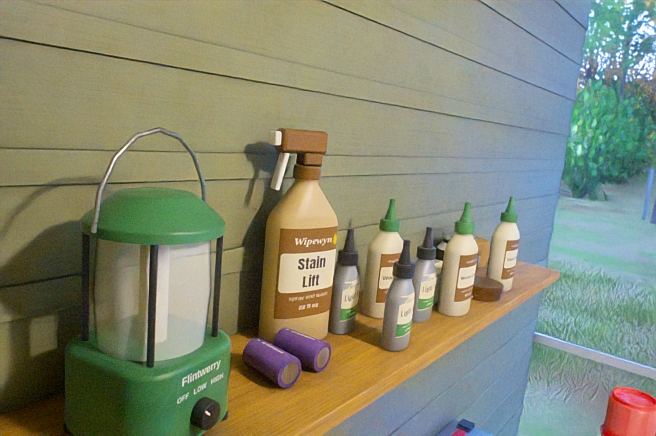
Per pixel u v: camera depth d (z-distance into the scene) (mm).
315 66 685
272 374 526
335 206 777
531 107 1407
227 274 627
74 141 454
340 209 789
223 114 578
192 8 523
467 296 804
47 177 438
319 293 644
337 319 679
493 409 1650
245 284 655
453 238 796
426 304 757
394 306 636
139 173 505
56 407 464
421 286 744
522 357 1808
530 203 1549
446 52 966
